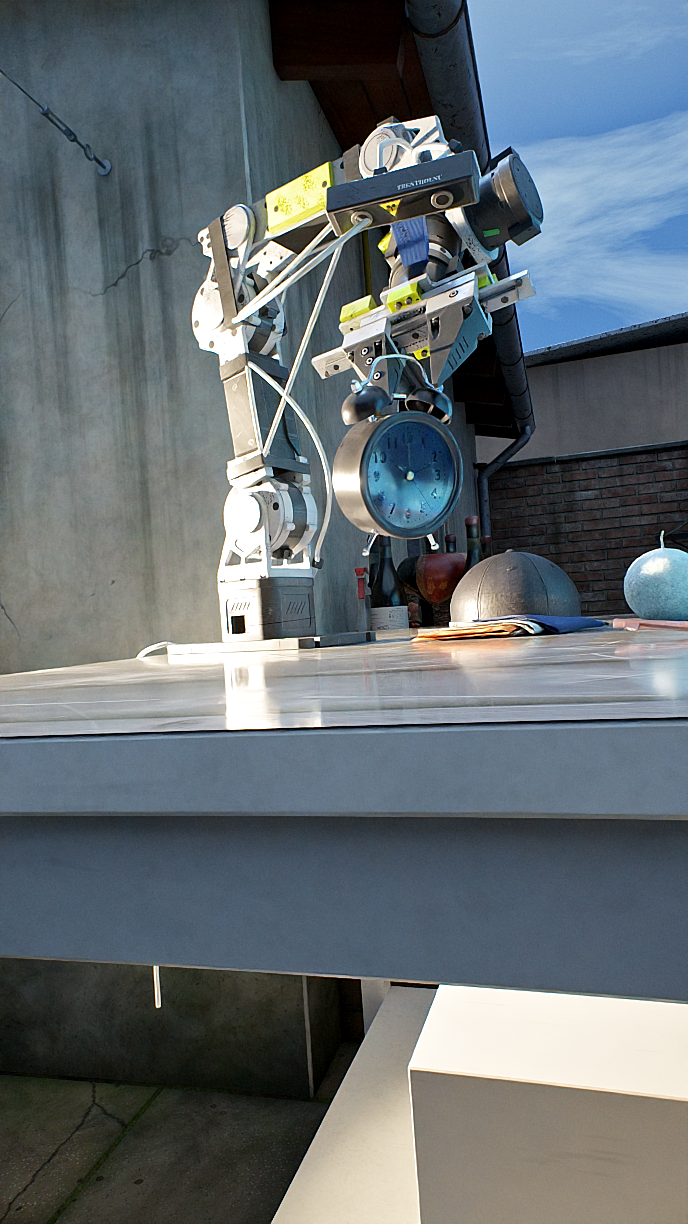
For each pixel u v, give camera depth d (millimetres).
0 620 1810
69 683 483
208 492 1669
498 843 203
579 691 246
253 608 858
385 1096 1210
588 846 197
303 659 574
